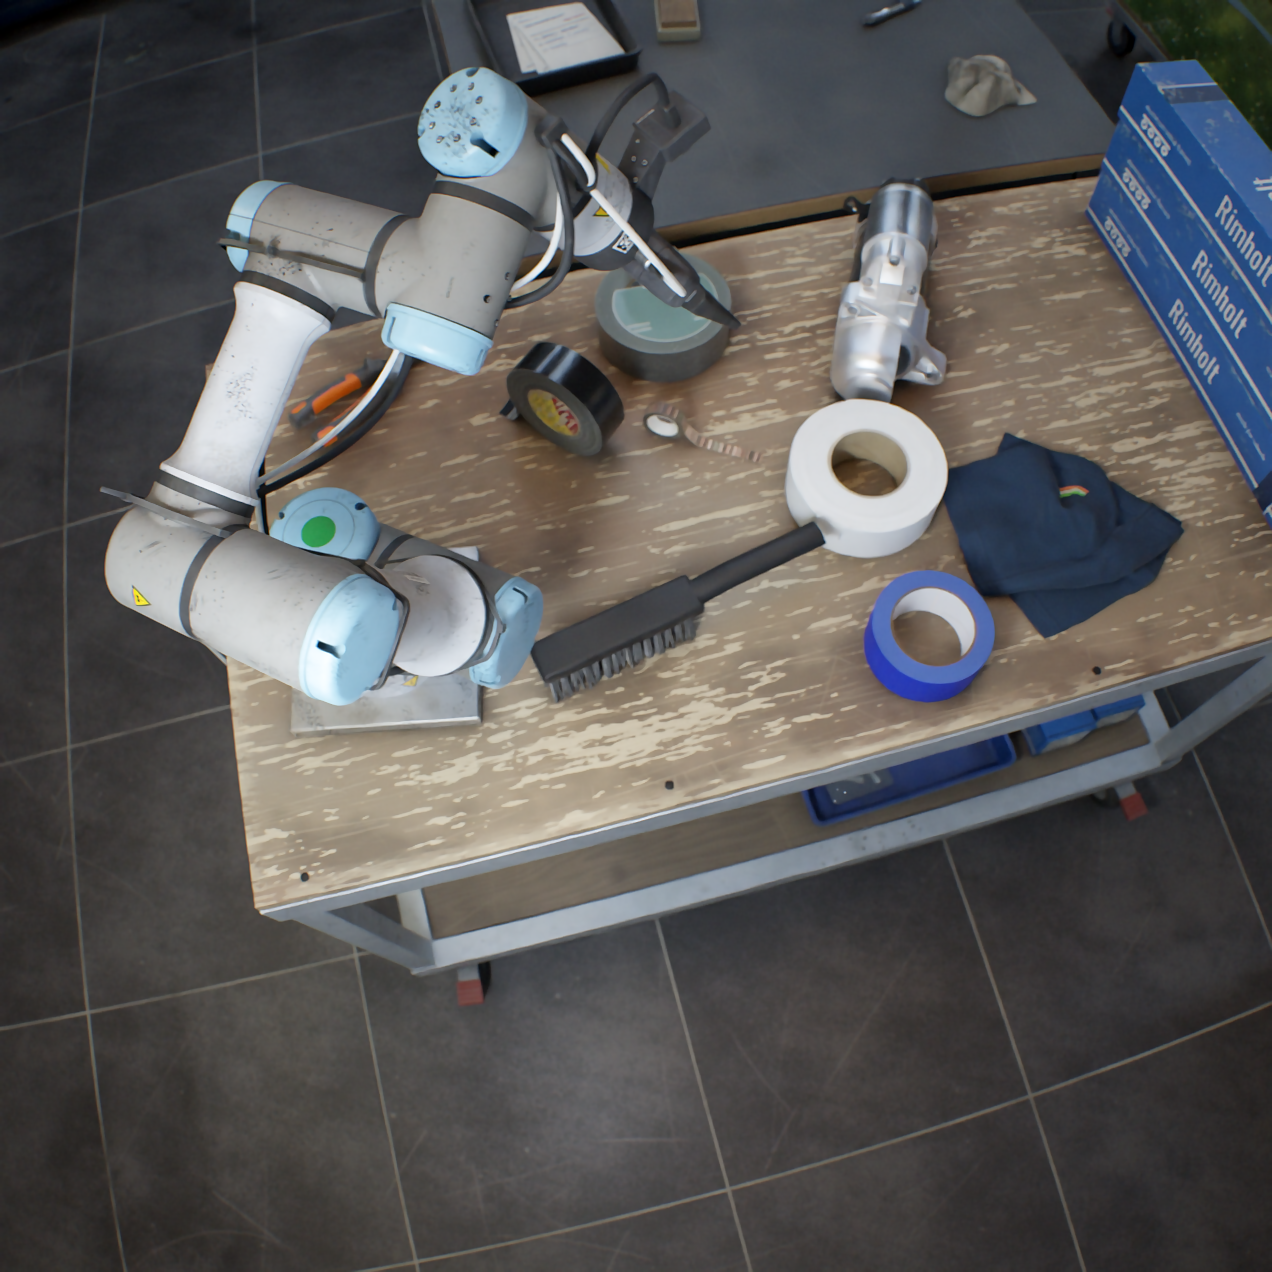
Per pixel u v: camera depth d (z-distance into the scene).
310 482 1.084
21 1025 1.620
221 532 0.564
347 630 0.545
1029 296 1.143
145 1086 1.576
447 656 0.743
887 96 1.277
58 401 2.153
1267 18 1.863
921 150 1.233
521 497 1.063
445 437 1.098
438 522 1.056
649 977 1.622
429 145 0.535
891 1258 1.431
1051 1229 1.430
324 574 0.561
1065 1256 1.411
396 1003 1.621
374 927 1.168
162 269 2.294
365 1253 1.465
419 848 0.922
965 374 1.101
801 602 1.001
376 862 0.918
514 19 1.369
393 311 0.562
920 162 1.224
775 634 0.989
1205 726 1.377
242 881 1.711
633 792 0.934
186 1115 1.556
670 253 0.656
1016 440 1.062
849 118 1.261
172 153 2.468
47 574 1.974
